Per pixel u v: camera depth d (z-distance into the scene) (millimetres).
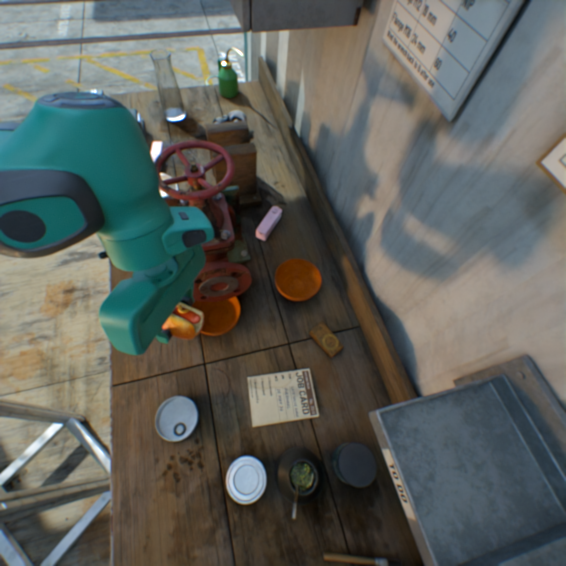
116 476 604
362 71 602
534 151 340
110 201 301
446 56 401
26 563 1105
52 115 252
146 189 317
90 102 262
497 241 425
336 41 705
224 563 548
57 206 270
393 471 358
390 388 686
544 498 362
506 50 333
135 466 613
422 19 427
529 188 364
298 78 1009
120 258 353
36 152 259
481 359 453
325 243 904
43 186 260
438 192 470
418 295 614
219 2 3671
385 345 669
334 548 566
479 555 333
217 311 774
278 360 729
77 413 1416
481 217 427
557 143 299
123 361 711
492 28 336
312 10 545
